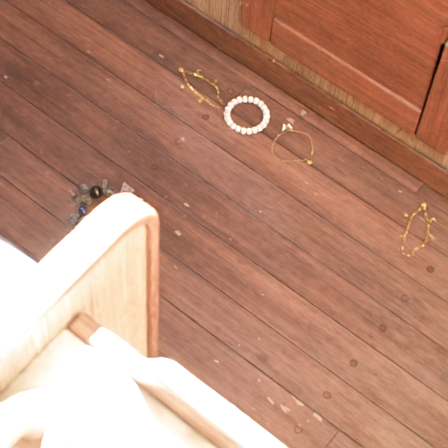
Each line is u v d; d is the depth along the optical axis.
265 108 2.025
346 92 1.919
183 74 2.061
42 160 1.959
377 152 1.997
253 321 1.819
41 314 0.784
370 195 1.950
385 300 1.848
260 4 1.911
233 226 1.907
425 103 1.807
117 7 2.141
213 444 0.804
